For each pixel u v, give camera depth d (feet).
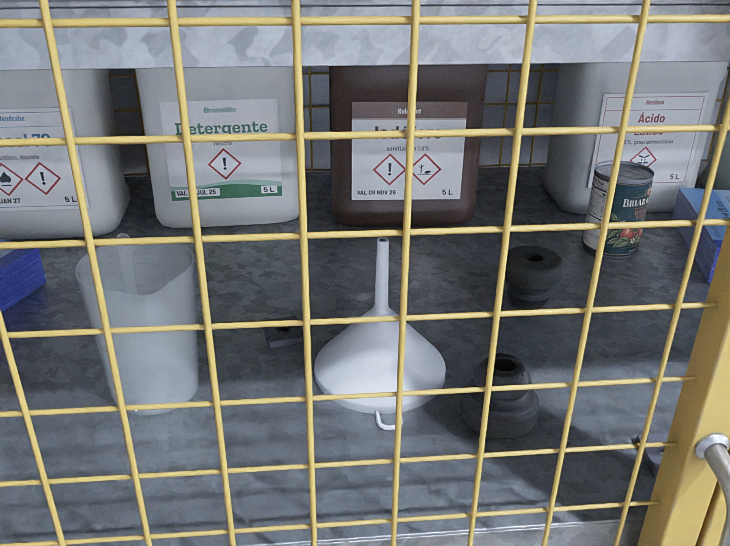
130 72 3.430
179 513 1.675
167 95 2.727
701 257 2.750
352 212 2.984
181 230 3.013
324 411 2.000
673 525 1.495
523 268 2.369
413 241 2.942
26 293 2.522
